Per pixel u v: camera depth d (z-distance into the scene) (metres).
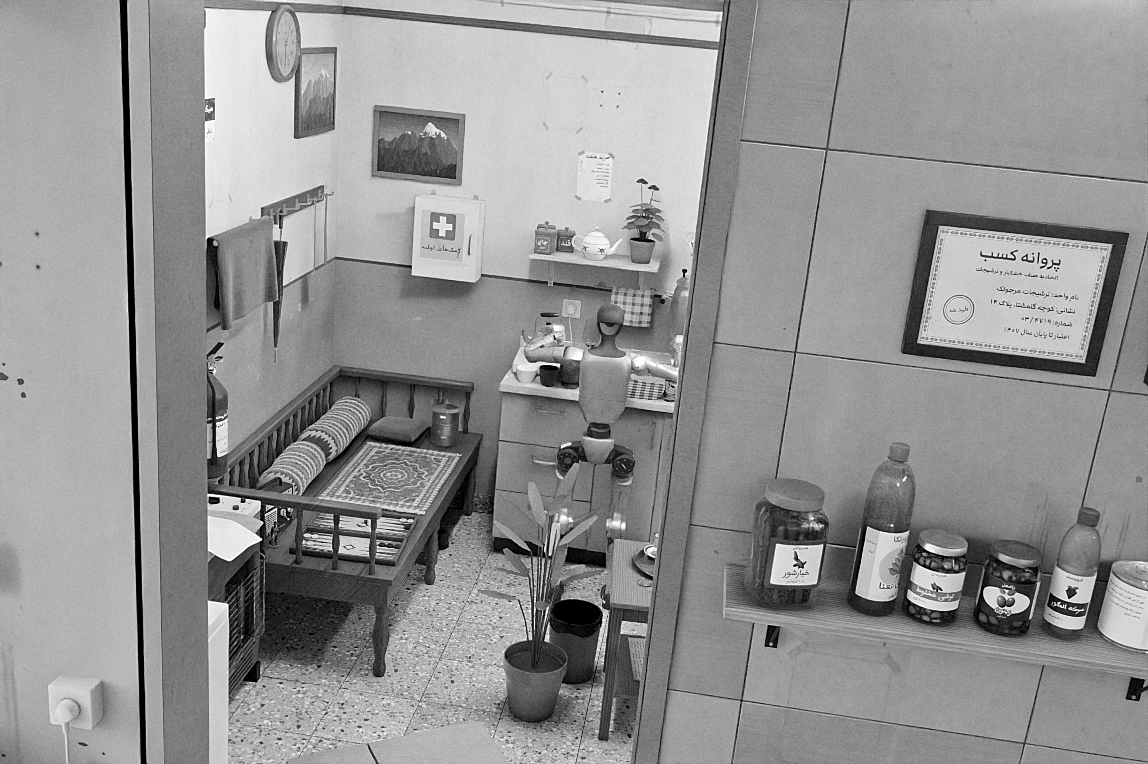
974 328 1.825
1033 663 1.996
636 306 5.297
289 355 5.042
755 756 2.121
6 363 2.001
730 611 1.856
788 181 1.815
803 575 1.847
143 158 1.912
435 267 5.303
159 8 1.900
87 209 1.899
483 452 5.689
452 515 5.722
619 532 4.853
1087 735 2.022
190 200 2.101
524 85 5.149
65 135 1.867
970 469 1.912
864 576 1.859
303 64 4.722
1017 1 1.698
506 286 5.428
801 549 1.831
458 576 5.115
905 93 1.755
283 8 4.399
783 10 1.744
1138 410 1.847
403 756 3.697
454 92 5.199
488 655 4.513
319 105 4.970
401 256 5.454
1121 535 1.910
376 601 4.182
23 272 1.947
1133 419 1.852
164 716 2.272
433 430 5.445
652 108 5.104
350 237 5.460
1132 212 1.761
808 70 1.764
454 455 5.335
